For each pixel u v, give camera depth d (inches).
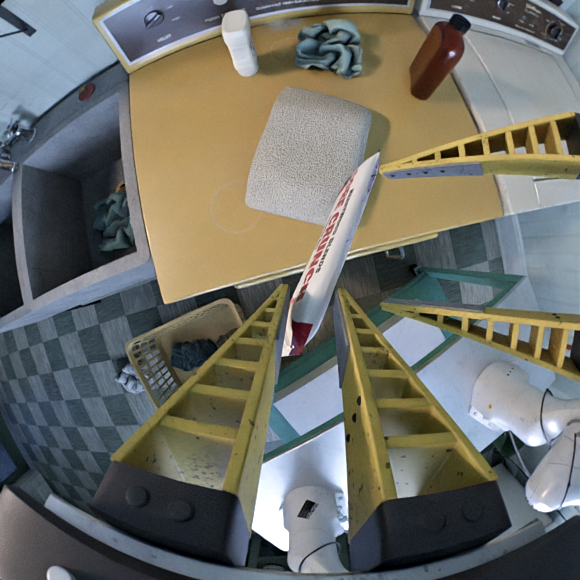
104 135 24.95
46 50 10.91
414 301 5.62
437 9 14.13
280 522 25.05
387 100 16.87
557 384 38.53
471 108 17.05
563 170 3.19
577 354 3.34
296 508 21.93
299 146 15.77
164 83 16.90
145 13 11.24
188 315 44.86
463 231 52.68
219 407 2.59
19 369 59.44
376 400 2.56
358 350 3.44
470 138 4.06
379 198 17.76
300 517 20.55
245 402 2.53
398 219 17.88
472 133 16.90
